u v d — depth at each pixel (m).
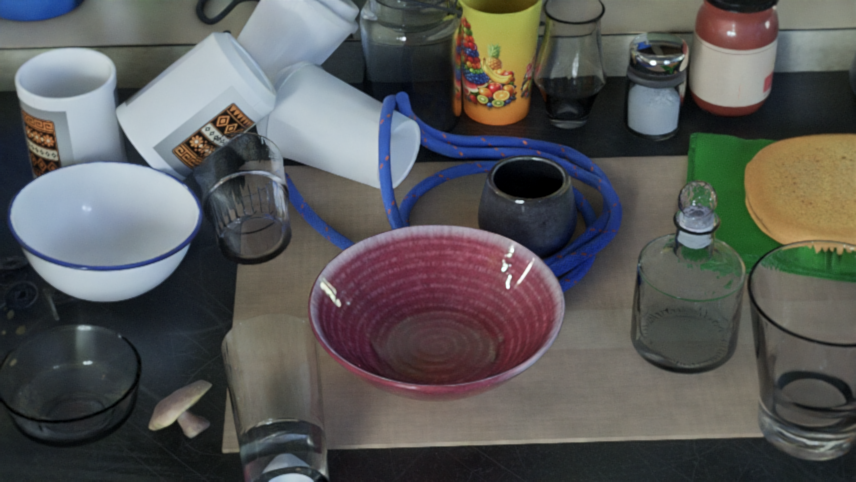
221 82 1.459
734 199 1.522
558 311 1.314
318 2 1.570
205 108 1.463
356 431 1.299
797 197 1.486
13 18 1.695
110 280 1.369
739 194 1.528
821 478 1.264
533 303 1.351
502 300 1.374
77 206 1.478
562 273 1.434
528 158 1.469
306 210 1.505
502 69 1.594
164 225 1.476
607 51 1.688
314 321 1.303
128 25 1.692
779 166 1.526
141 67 1.679
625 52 1.689
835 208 1.466
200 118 1.465
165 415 1.269
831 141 1.547
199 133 1.471
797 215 1.467
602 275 1.447
